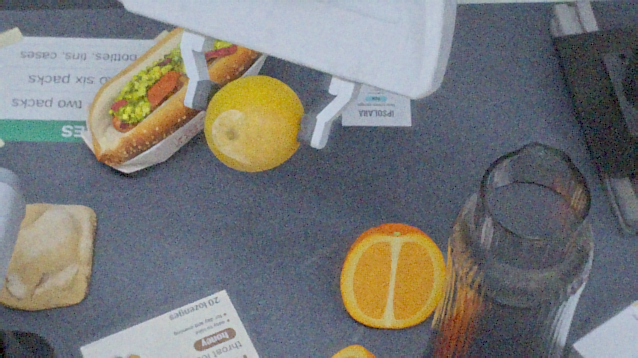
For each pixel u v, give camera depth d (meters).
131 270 1.114
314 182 1.158
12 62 1.217
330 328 1.089
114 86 1.138
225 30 0.874
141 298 1.101
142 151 1.131
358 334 1.087
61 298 1.088
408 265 1.062
